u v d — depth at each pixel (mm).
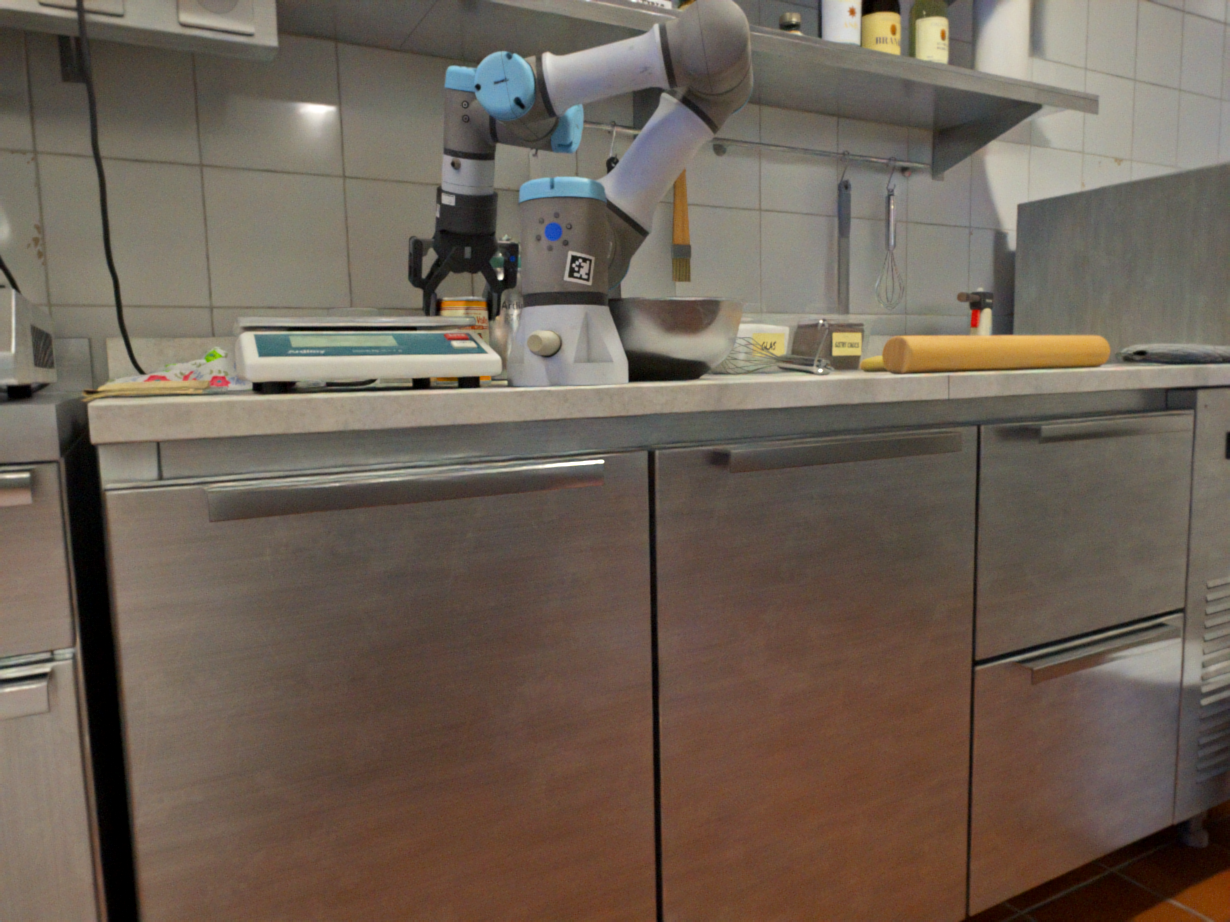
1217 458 1402
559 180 869
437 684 811
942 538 1116
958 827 1181
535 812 872
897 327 1978
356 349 815
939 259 2022
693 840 969
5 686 626
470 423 786
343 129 1378
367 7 1240
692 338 1004
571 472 820
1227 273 1648
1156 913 1458
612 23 1253
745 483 960
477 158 1048
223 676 722
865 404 1096
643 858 939
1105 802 1339
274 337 821
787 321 1643
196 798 721
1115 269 1834
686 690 947
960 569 1137
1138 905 1480
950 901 1187
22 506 648
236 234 1319
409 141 1428
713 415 988
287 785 755
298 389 1029
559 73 901
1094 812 1328
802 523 1003
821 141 1829
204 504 704
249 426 698
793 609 1008
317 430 723
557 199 870
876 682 1083
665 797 946
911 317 1996
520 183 1525
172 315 1288
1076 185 2229
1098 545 1273
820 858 1064
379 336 860
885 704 1094
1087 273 1888
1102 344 1339
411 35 1347
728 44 861
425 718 809
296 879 766
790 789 1031
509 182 1515
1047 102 1704
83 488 860
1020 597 1200
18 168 1185
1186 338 1721
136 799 700
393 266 1434
